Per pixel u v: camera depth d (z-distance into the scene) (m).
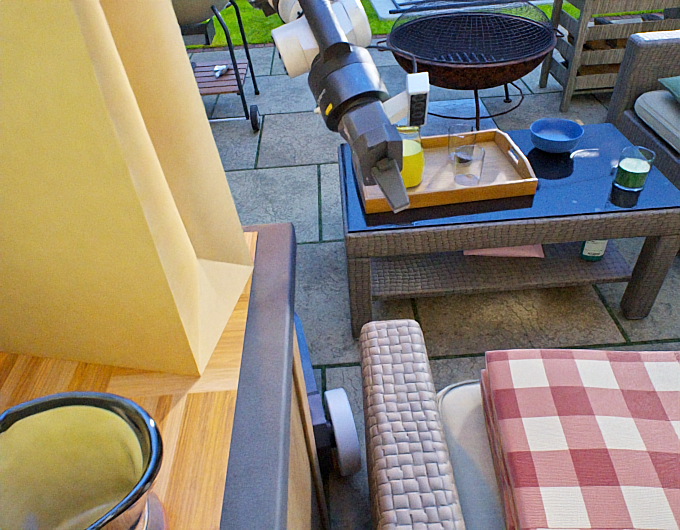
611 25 2.473
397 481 0.680
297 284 1.821
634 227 1.357
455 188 1.375
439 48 2.754
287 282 0.480
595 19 2.713
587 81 2.645
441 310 1.683
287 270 0.493
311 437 0.737
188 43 2.614
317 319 1.686
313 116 2.860
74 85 0.264
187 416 0.374
